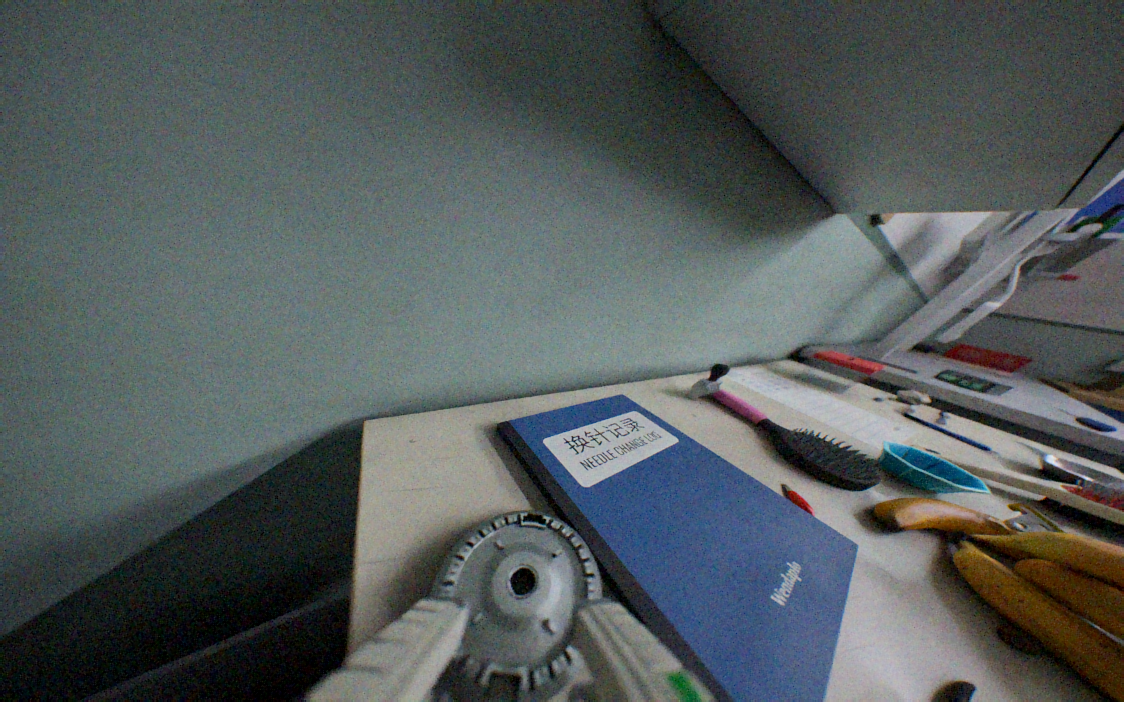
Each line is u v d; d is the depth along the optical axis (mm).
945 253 1004
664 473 231
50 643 261
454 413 273
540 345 309
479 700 97
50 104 101
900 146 237
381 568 139
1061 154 209
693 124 222
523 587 143
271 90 120
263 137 128
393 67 132
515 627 117
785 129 245
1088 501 288
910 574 195
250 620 404
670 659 79
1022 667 152
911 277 1000
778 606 147
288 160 136
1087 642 149
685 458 256
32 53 94
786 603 150
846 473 271
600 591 137
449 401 299
